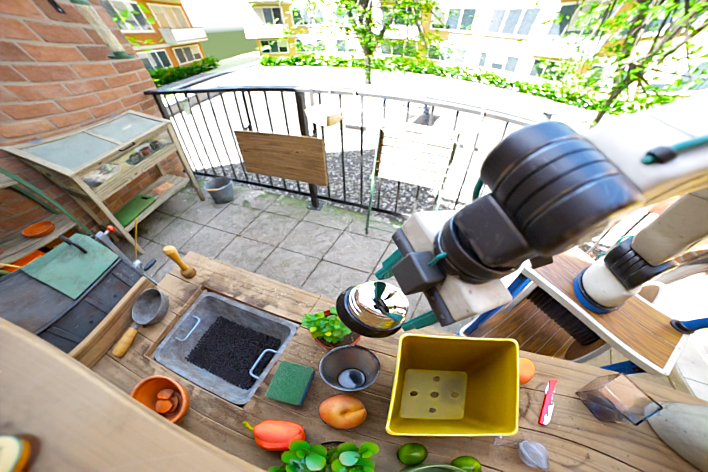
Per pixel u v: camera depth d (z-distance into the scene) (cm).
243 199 225.8
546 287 76.1
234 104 399.8
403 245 27.5
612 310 64.1
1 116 119.6
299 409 50.3
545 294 108.1
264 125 327.7
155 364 54.7
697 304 132.0
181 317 65.6
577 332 100.7
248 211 215.9
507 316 139.6
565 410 47.1
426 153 142.6
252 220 209.1
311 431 47.1
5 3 115.7
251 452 43.3
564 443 43.0
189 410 48.2
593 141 14.6
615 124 13.9
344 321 32.7
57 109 131.9
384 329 32.6
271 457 42.8
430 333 62.0
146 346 57.5
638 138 13.3
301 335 61.8
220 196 213.6
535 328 133.9
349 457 33.9
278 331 68.0
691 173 12.2
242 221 208.4
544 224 14.0
